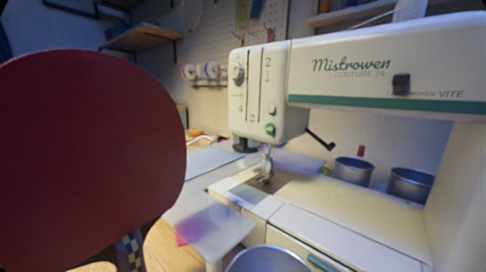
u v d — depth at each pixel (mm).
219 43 834
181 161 208
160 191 190
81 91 122
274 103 245
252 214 252
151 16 1219
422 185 284
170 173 198
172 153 196
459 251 144
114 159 147
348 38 184
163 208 197
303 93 224
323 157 636
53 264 125
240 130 294
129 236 169
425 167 467
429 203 235
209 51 887
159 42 1156
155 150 178
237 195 295
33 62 103
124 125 149
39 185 113
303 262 145
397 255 187
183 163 212
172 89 1211
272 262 163
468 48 135
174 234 303
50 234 121
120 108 145
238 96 283
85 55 121
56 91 112
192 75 945
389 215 250
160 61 1249
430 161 458
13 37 1102
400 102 165
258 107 260
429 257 186
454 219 158
